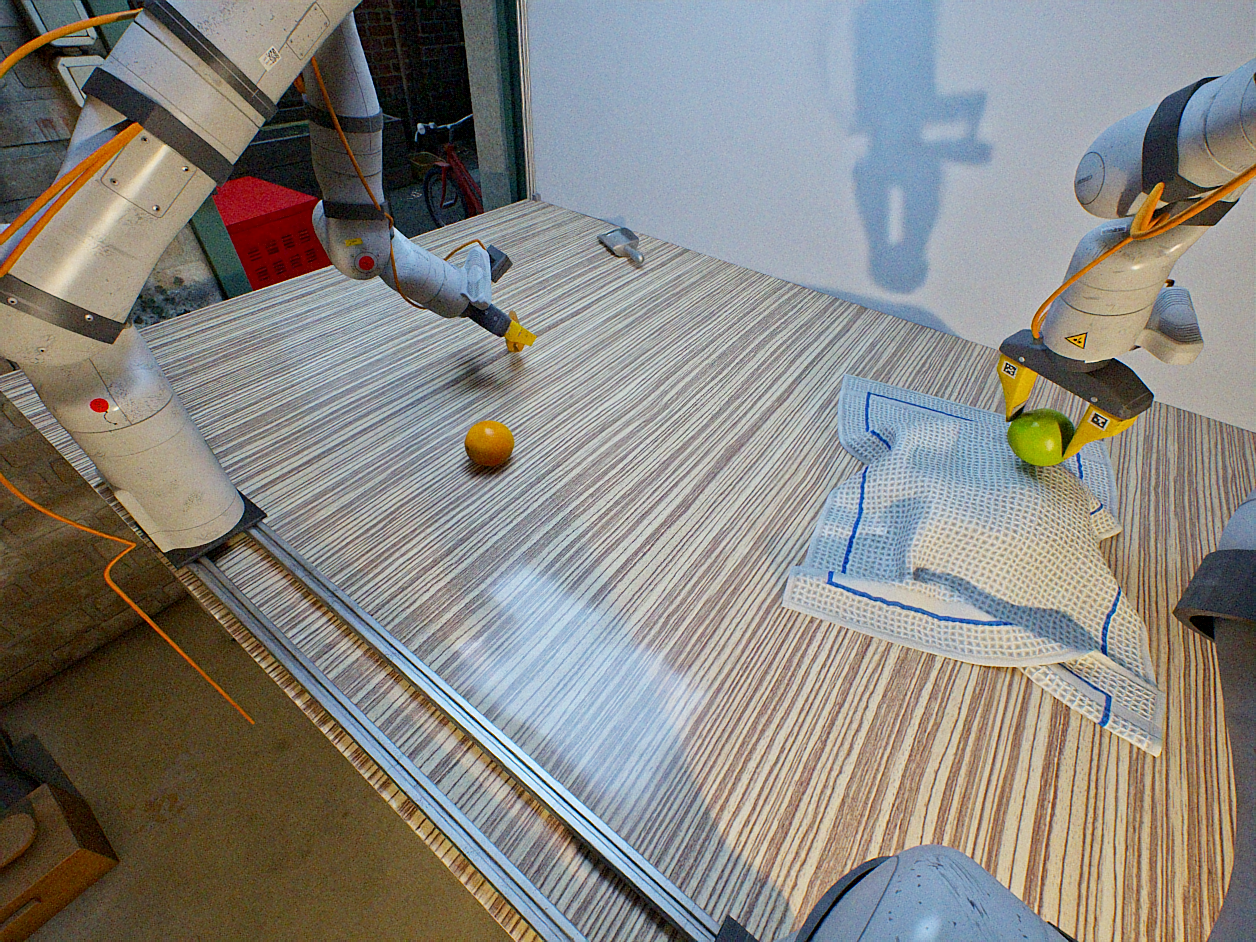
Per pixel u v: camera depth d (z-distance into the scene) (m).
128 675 1.340
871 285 1.182
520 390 0.926
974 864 0.180
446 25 4.358
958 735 0.549
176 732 1.253
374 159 0.594
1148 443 0.910
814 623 0.632
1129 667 0.610
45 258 0.416
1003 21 0.861
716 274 1.298
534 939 0.421
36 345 0.436
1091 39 0.819
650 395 0.935
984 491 0.675
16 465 1.091
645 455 0.825
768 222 1.241
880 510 0.726
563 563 0.674
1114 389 0.542
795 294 1.243
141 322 1.140
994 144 0.944
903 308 1.169
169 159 0.431
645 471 0.800
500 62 1.577
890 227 1.103
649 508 0.747
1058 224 0.950
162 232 0.457
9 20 0.845
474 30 1.656
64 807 1.049
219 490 0.626
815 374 1.009
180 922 1.021
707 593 0.654
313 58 0.501
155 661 1.368
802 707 0.561
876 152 1.049
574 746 0.522
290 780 1.195
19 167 0.917
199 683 1.335
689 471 0.804
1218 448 0.910
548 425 0.864
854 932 0.170
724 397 0.942
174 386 0.885
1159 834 0.496
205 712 1.287
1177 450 0.900
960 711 0.567
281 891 1.059
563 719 0.540
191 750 1.227
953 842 0.482
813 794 0.503
